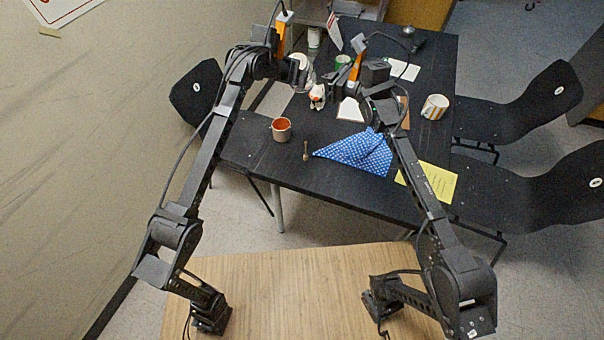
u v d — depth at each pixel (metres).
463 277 0.445
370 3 2.546
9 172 0.822
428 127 1.188
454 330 0.459
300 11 2.318
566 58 2.756
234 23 1.694
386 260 1.024
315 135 1.168
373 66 0.618
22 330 1.002
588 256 1.583
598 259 1.572
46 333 1.099
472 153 2.044
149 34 1.140
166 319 0.916
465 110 1.676
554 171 1.227
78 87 0.936
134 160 1.264
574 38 2.977
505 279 1.513
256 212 1.774
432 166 1.062
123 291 1.452
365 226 1.708
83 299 1.223
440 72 1.421
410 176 0.538
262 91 2.387
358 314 0.918
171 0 1.195
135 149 1.250
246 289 0.969
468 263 0.457
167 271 0.498
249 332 0.891
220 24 1.566
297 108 1.270
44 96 0.849
